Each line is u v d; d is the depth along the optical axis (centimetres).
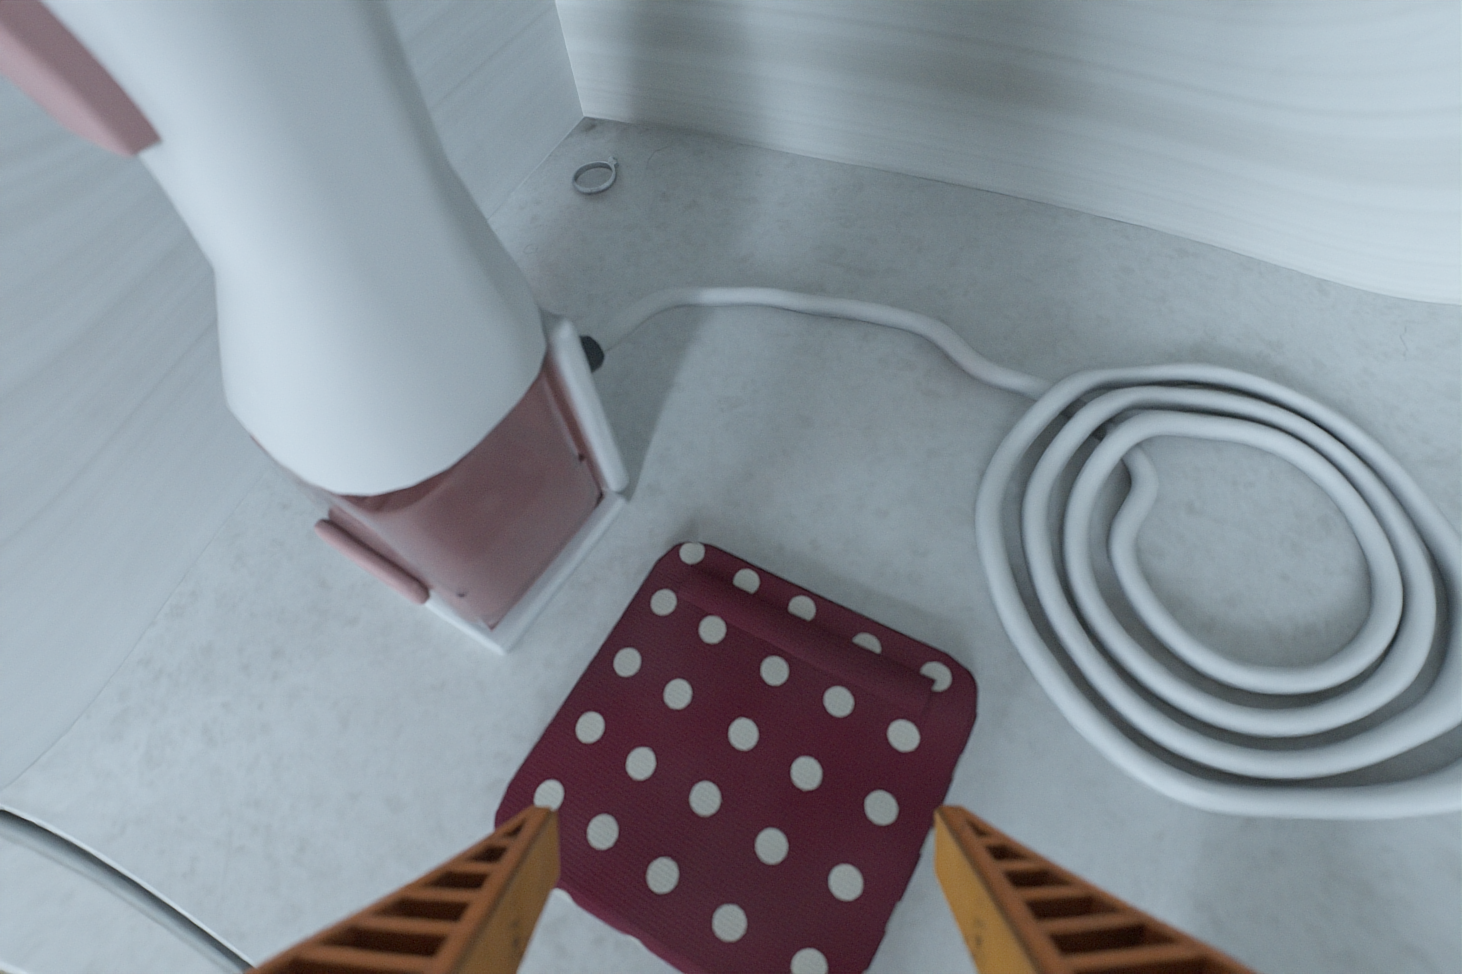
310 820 20.0
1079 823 18.4
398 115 13.5
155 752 21.4
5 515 18.9
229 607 23.9
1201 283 27.6
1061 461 23.1
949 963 17.1
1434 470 22.5
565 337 18.9
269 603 23.8
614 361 28.0
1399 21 21.2
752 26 29.7
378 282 14.5
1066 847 18.2
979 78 27.6
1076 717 19.2
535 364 17.9
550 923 18.3
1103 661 19.9
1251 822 17.9
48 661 20.9
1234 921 16.7
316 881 19.1
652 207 32.5
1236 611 20.9
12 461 18.7
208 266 22.2
